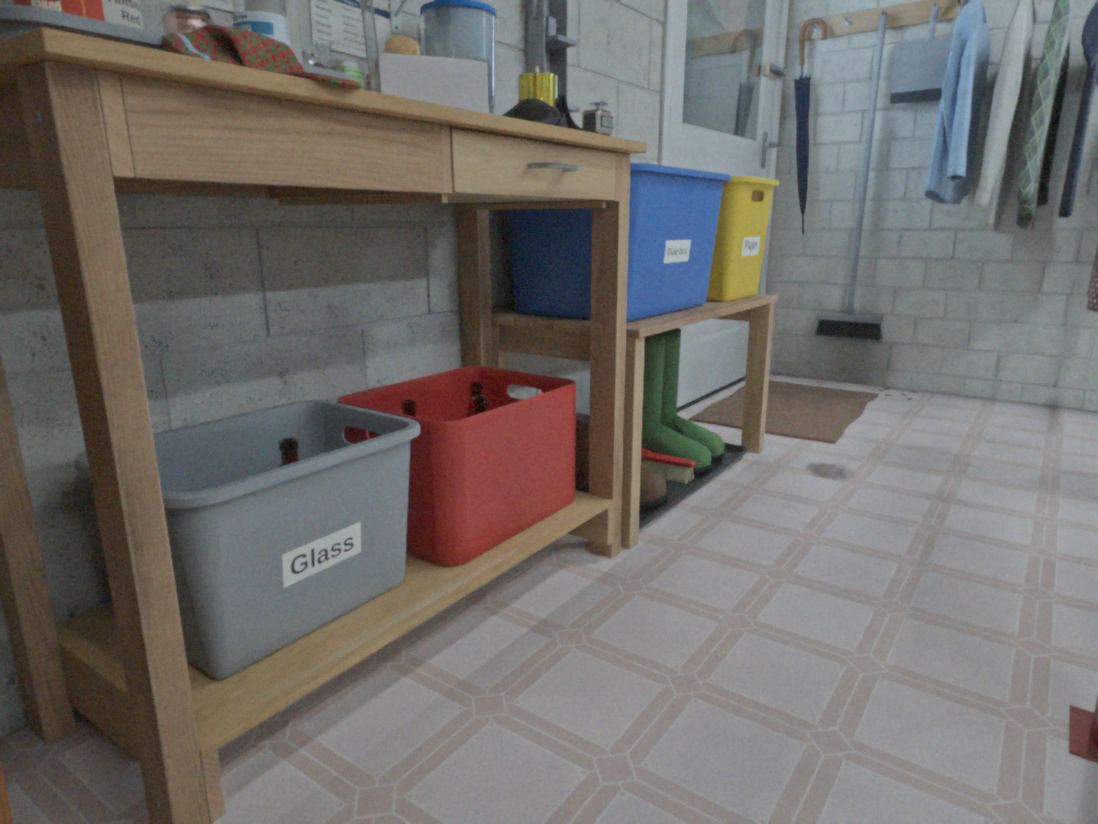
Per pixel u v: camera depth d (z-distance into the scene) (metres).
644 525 1.698
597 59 1.967
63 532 1.043
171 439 1.058
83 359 0.669
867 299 3.122
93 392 0.672
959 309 2.930
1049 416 2.681
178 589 0.891
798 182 3.111
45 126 0.612
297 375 1.326
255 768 0.959
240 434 1.145
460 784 0.930
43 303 0.982
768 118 3.070
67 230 0.631
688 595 1.396
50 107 0.599
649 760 0.970
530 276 1.650
